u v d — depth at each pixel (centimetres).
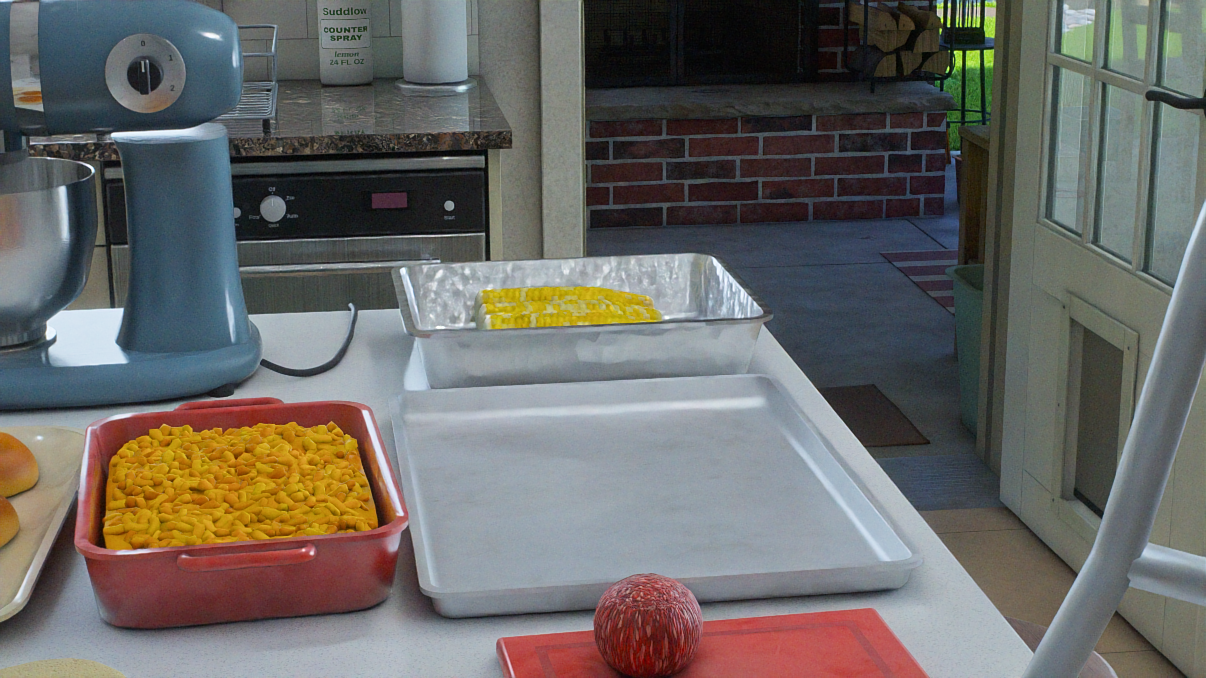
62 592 139.6
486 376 183.0
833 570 136.3
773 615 135.0
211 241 185.5
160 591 131.9
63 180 193.8
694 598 123.0
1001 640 130.9
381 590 136.1
